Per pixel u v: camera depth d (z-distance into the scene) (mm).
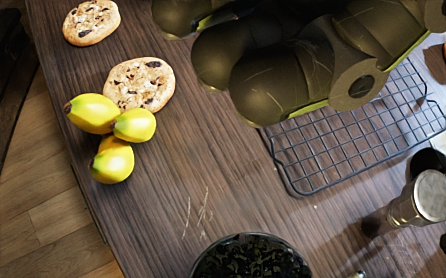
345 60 59
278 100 60
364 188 402
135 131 335
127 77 417
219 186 391
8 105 1275
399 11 52
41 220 1223
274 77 59
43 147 1333
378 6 54
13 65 1254
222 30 72
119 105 403
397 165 416
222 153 406
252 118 65
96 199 375
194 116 421
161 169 394
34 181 1277
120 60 445
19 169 1289
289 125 425
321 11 70
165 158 399
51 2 482
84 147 396
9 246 1170
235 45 71
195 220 375
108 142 357
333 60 60
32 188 1266
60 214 1240
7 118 1284
